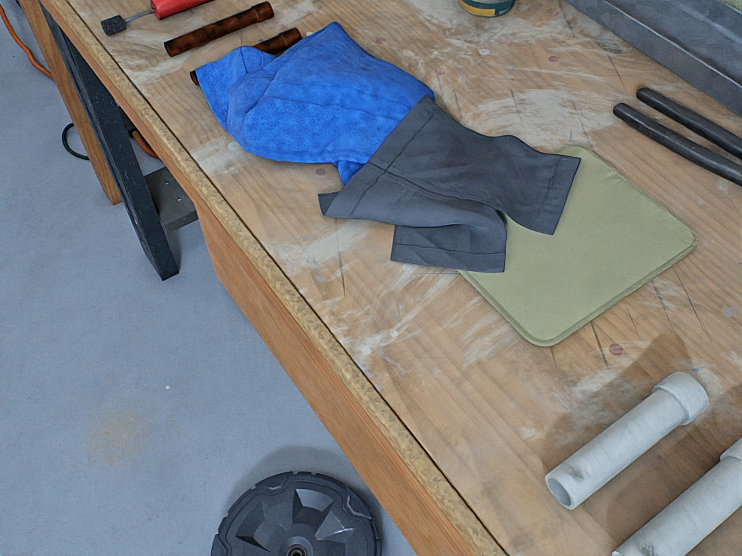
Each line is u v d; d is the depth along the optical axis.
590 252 0.607
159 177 1.616
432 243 0.611
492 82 0.747
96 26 0.808
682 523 0.448
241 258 0.661
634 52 0.775
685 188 0.655
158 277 1.700
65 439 1.457
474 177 0.636
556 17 0.814
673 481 0.493
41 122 2.025
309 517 1.306
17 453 1.440
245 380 1.535
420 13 0.820
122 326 1.618
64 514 1.367
